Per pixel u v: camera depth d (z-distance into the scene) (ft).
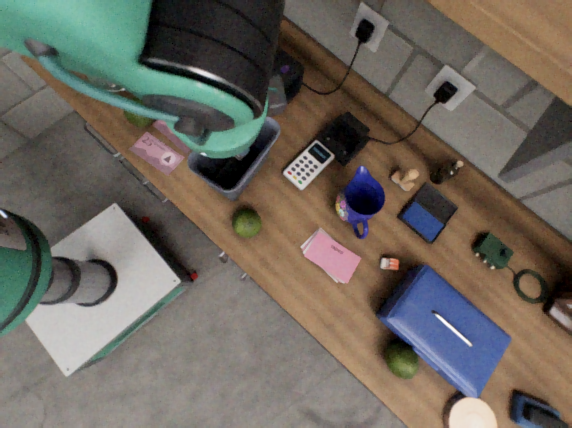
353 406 4.711
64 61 0.419
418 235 2.482
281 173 2.519
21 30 0.339
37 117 5.206
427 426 2.082
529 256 2.528
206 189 2.413
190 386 4.567
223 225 2.343
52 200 5.155
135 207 5.263
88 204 5.196
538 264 2.515
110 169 5.414
